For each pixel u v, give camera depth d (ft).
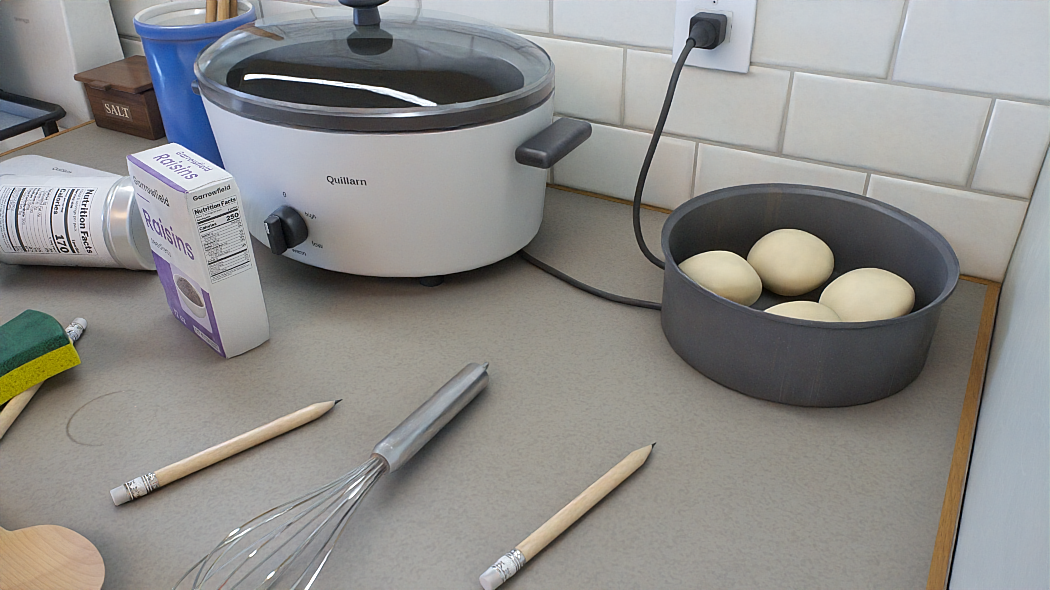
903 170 2.297
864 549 1.551
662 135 2.617
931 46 2.117
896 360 1.853
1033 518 0.889
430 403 1.802
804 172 2.439
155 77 2.915
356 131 2.038
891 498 1.656
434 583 1.504
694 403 1.912
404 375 2.020
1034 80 2.040
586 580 1.504
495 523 1.621
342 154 2.061
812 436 1.812
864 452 1.767
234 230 1.957
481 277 2.400
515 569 1.500
